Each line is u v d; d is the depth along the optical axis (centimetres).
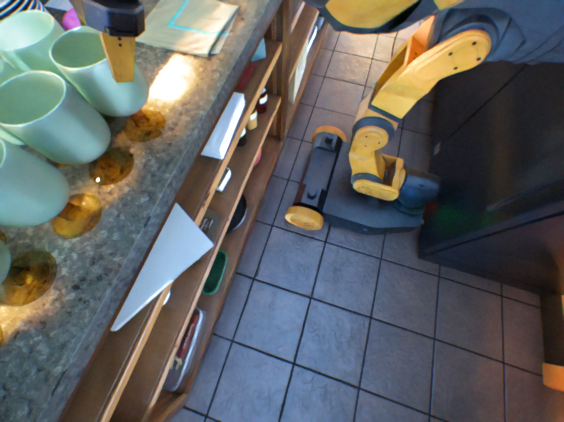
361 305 123.5
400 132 163.7
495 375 112.5
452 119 128.3
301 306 123.4
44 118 24.9
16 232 34.9
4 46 31.5
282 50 90.9
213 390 110.2
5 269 26.2
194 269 83.3
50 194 27.2
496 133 91.6
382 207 125.2
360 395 109.5
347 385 110.9
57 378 28.3
